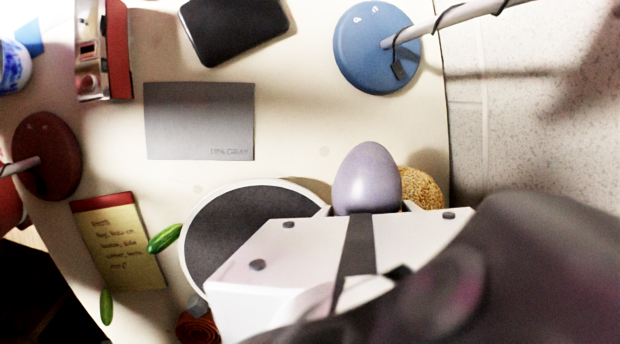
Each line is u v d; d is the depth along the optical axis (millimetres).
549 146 193
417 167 336
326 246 89
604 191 142
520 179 239
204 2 216
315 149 298
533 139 211
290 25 252
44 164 211
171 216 284
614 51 107
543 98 186
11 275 887
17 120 202
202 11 219
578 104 152
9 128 201
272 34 241
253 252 90
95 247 266
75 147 227
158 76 237
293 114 281
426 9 275
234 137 272
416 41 268
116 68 195
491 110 259
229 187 247
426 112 315
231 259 85
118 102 234
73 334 935
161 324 326
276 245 94
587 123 148
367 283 54
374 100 296
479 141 293
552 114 181
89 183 249
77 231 260
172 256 298
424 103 311
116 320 308
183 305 323
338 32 252
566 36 143
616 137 124
